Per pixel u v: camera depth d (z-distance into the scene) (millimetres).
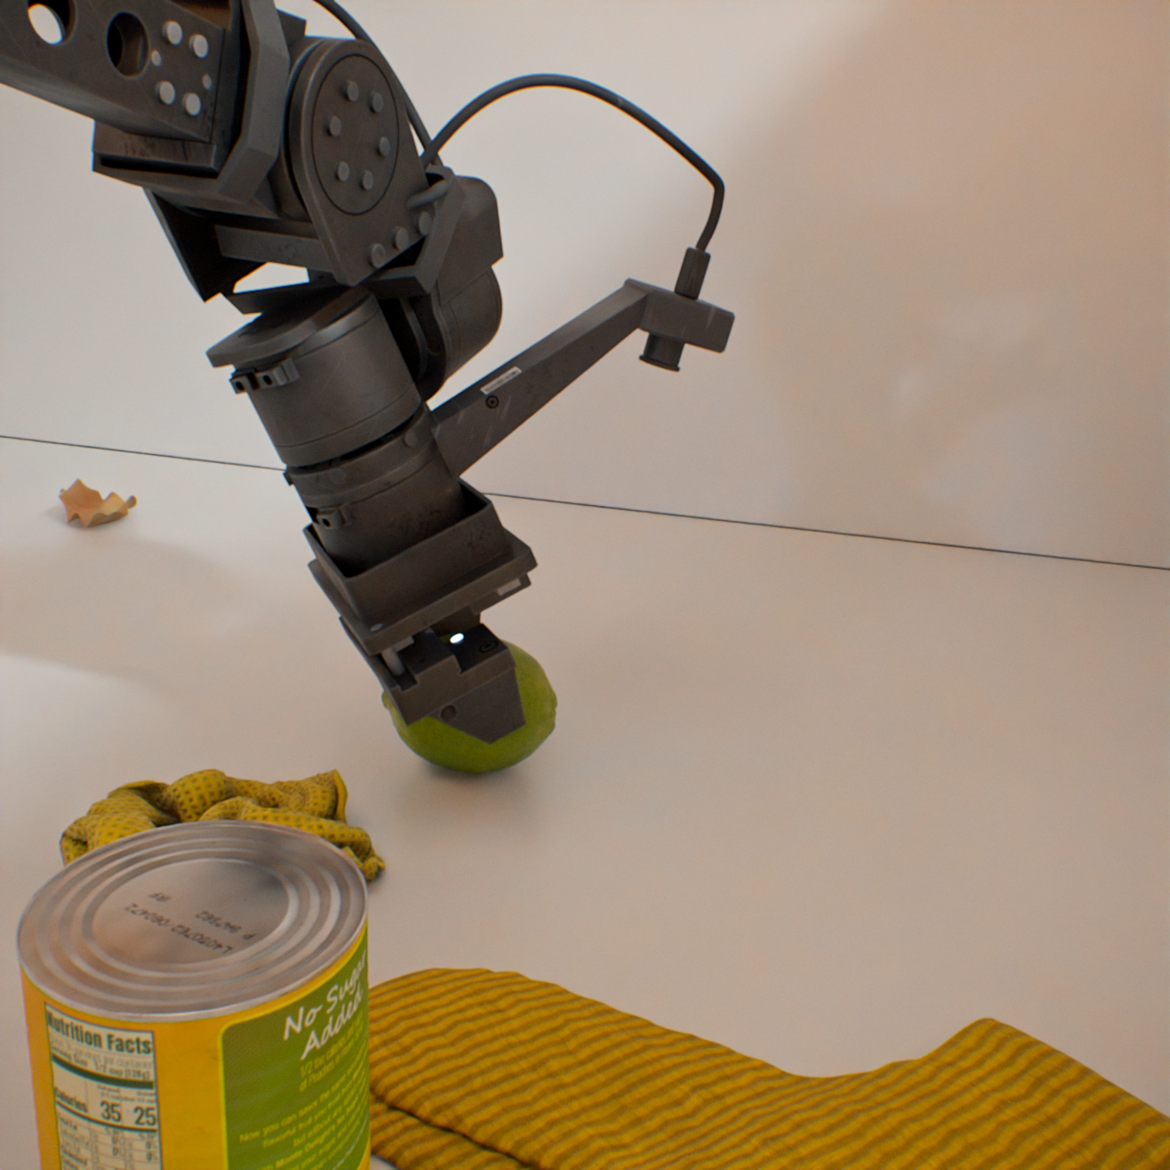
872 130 820
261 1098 320
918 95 809
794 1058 455
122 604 760
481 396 557
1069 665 735
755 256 858
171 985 315
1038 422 854
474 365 921
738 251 859
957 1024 474
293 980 318
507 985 471
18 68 388
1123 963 509
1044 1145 403
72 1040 312
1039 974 500
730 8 816
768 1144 401
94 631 728
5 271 975
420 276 535
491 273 589
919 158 819
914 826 585
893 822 588
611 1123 415
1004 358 846
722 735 650
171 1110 314
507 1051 440
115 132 465
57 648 708
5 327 989
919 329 851
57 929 332
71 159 937
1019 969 502
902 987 490
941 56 800
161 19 422
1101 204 807
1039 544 878
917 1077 430
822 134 827
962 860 564
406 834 565
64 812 572
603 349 561
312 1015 322
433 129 876
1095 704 695
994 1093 421
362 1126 355
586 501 936
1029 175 810
